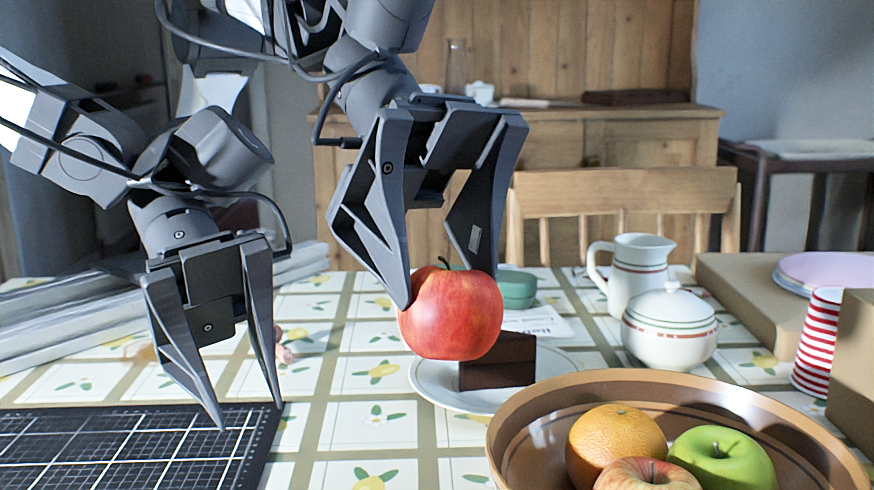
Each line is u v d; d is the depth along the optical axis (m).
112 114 0.597
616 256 0.911
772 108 2.579
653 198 1.240
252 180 0.596
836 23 2.508
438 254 2.215
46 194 3.120
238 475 0.601
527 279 0.941
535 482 0.558
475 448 0.645
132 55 4.110
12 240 2.585
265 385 0.761
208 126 0.577
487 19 2.431
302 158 2.571
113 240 3.585
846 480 0.494
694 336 0.743
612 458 0.520
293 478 0.604
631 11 2.440
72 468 0.614
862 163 2.162
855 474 0.486
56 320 0.832
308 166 2.579
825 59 2.540
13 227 2.593
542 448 0.587
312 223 2.635
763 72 2.545
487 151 0.503
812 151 2.420
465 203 0.523
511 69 2.478
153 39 4.450
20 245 2.721
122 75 3.962
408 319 0.463
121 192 0.564
